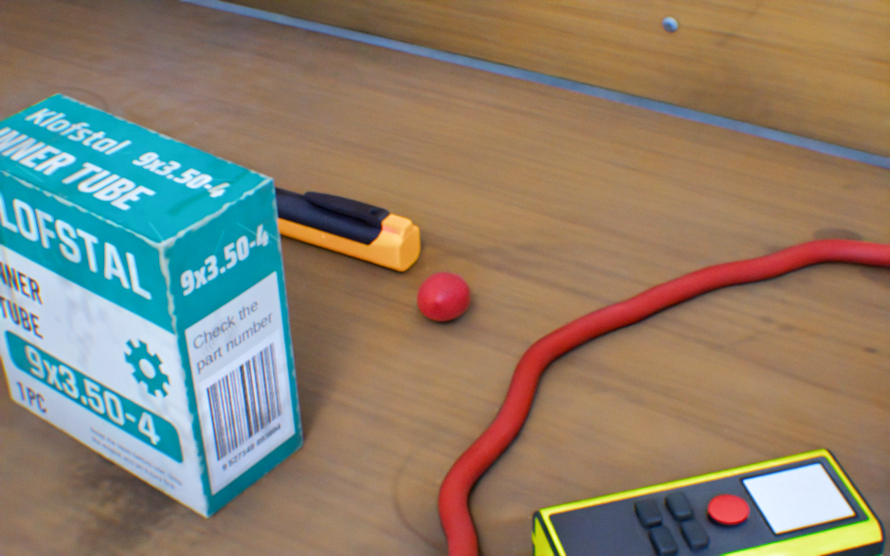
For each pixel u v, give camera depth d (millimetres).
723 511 510
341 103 851
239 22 954
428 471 584
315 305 682
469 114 834
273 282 549
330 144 811
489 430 586
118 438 582
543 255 711
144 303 520
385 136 816
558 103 842
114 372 558
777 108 798
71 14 978
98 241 521
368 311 677
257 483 581
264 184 527
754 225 726
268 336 557
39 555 550
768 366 631
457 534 532
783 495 521
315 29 981
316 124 831
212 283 522
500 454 591
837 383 620
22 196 542
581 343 646
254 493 576
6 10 990
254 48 919
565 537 508
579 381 628
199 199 520
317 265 710
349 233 703
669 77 826
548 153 794
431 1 889
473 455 573
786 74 785
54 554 550
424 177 777
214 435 550
